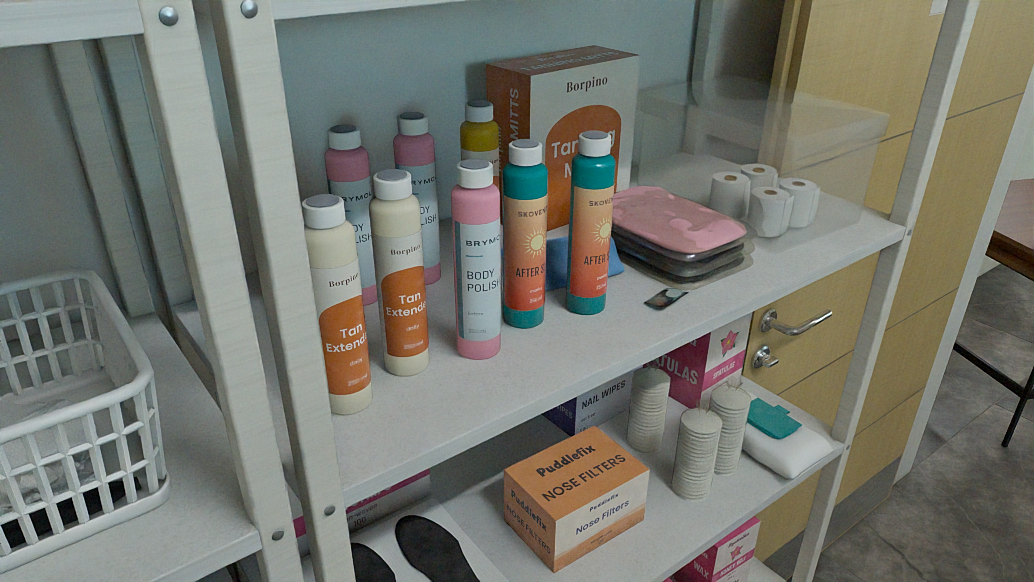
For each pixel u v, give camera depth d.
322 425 0.562
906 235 1.075
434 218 0.873
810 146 1.327
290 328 0.511
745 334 1.332
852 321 1.736
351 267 0.624
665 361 1.353
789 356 1.607
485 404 0.702
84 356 0.770
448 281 0.916
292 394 0.535
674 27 1.235
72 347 0.703
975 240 2.088
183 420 0.680
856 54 1.300
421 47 0.968
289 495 0.987
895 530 2.356
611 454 1.087
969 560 2.253
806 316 1.582
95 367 0.719
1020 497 2.484
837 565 2.235
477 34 1.012
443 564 1.001
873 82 1.372
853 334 1.769
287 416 0.562
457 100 1.034
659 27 1.214
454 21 0.983
